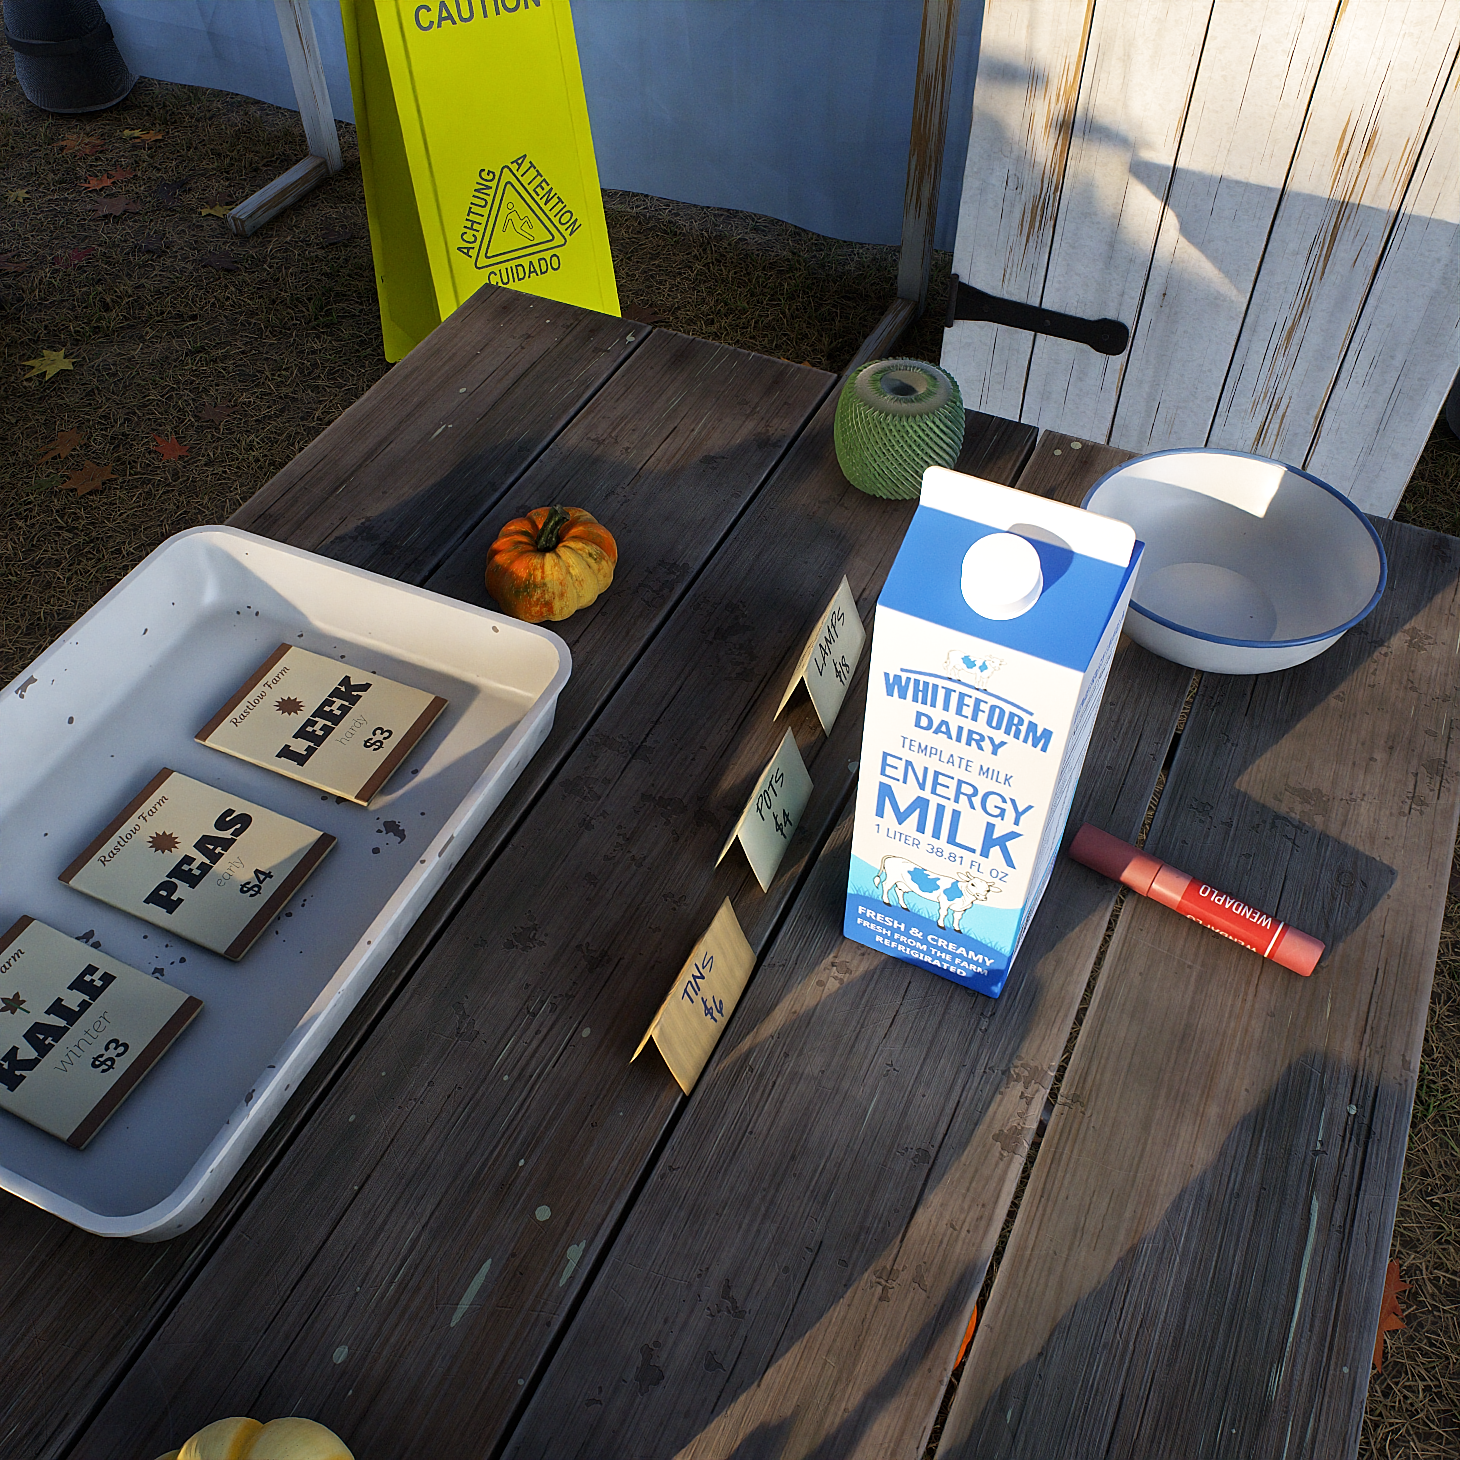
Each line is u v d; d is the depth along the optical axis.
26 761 0.764
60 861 0.733
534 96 1.849
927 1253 0.596
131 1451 0.546
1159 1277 0.588
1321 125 1.555
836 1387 0.560
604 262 2.027
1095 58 1.609
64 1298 0.585
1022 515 0.522
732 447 0.967
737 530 0.909
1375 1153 0.624
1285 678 0.819
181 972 0.688
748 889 0.721
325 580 0.820
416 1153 0.626
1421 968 0.688
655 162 2.612
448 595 0.869
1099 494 0.849
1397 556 0.889
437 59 1.767
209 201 2.721
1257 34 1.520
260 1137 0.624
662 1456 0.544
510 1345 0.571
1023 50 1.637
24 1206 0.611
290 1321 0.578
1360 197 1.588
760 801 0.711
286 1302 0.583
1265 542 0.874
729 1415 0.553
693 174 2.590
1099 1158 0.623
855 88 2.314
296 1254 0.596
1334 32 1.487
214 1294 0.585
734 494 0.933
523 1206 0.610
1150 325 1.804
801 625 0.850
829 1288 0.586
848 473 0.924
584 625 0.851
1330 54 1.503
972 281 1.870
